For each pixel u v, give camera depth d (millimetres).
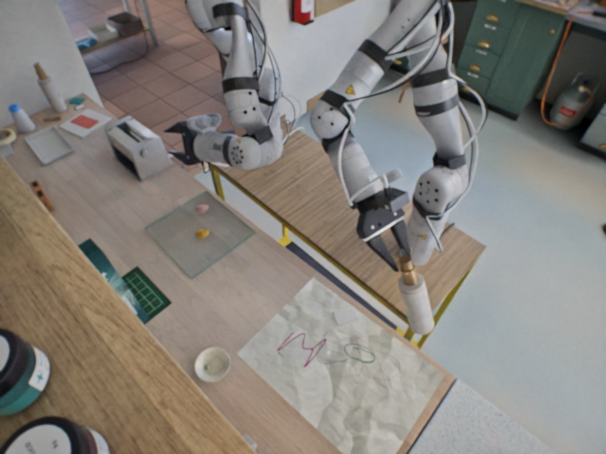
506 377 1765
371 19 3155
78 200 1258
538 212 2453
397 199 656
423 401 854
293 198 1254
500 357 1828
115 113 3157
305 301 1019
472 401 854
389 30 679
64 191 1286
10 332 188
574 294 2056
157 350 217
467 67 3072
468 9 3329
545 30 2551
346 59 3197
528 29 2619
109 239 1152
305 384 878
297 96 2970
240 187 1313
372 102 3279
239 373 894
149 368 210
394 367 905
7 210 287
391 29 678
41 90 1604
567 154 2847
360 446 795
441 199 856
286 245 1953
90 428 190
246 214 2424
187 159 958
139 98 3307
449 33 717
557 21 2466
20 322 227
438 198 859
